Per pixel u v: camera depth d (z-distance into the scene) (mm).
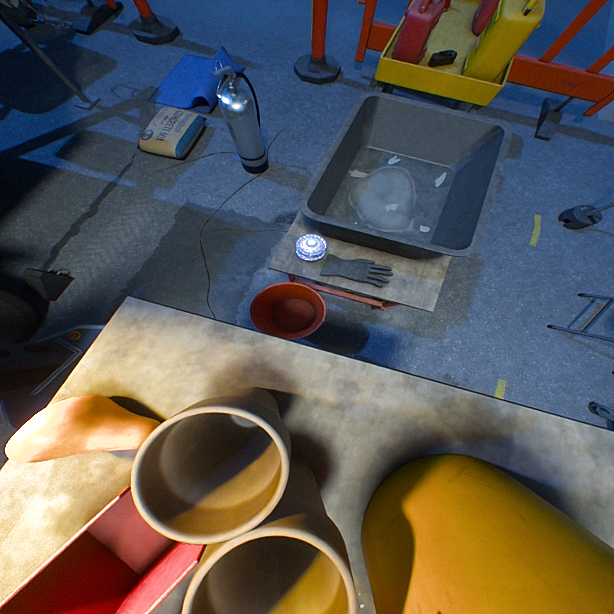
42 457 157
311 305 1042
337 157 570
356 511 205
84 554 177
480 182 571
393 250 603
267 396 198
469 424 227
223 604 128
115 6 1419
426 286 624
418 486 186
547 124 1371
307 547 160
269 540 169
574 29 1050
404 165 724
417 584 131
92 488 201
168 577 145
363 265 604
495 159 561
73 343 731
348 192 688
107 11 1500
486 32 749
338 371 235
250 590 139
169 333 239
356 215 668
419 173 718
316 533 123
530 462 221
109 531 190
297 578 145
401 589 136
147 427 197
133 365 229
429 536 148
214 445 181
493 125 589
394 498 187
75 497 199
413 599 127
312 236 571
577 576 111
